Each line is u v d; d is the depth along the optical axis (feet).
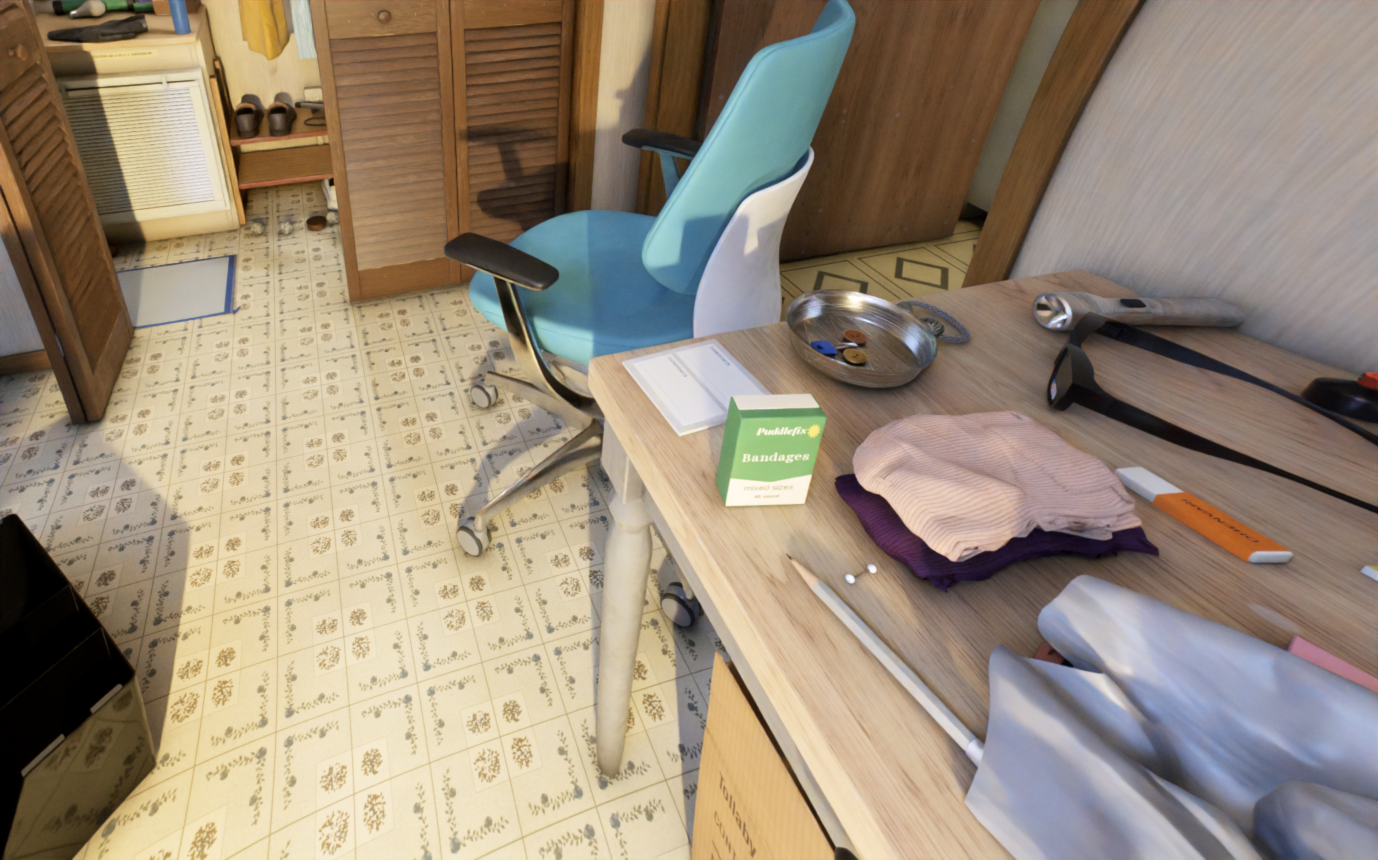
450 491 5.273
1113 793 1.474
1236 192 2.889
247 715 4.039
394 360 6.553
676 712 4.009
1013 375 2.660
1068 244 3.351
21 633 3.896
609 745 3.624
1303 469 2.407
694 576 2.407
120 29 7.168
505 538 4.930
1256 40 2.817
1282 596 2.068
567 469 4.955
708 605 2.340
